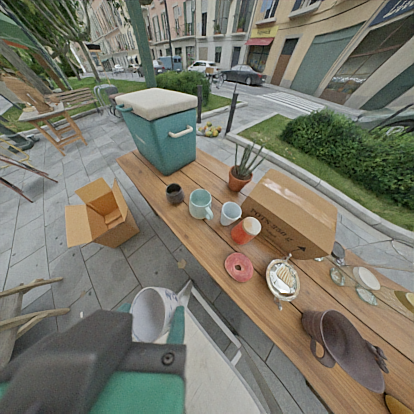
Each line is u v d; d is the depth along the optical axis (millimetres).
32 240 1090
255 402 200
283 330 261
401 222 1212
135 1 440
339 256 283
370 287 237
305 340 246
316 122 1651
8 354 519
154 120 358
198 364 232
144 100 368
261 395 585
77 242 767
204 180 565
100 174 1718
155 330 133
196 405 196
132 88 5668
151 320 146
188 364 232
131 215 1286
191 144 550
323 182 1572
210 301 894
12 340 541
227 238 407
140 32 501
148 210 1365
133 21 473
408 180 1185
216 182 560
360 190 1516
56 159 2002
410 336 255
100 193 1087
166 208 471
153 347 61
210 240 402
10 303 614
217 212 466
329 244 267
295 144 2048
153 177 571
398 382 219
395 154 1188
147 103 342
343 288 308
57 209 1337
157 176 580
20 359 51
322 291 307
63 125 3119
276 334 257
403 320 269
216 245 392
